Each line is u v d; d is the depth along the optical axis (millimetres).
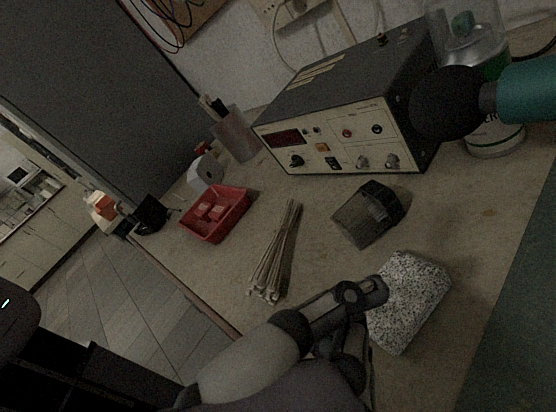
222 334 1712
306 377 93
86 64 888
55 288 4536
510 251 229
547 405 165
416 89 228
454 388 194
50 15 831
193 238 580
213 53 867
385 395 214
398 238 299
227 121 631
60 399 612
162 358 1887
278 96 472
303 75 469
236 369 90
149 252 669
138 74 972
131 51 953
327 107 332
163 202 861
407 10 481
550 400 166
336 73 386
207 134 1129
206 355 1675
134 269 3153
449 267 249
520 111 185
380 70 313
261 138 466
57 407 605
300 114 367
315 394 89
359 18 536
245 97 950
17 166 4988
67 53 860
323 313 117
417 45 304
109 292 3143
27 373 592
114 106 942
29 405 573
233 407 83
